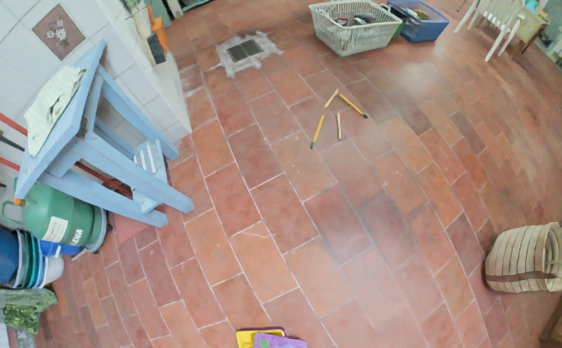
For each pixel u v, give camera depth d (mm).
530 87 1276
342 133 1005
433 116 1045
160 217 821
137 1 448
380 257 806
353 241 835
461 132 1009
